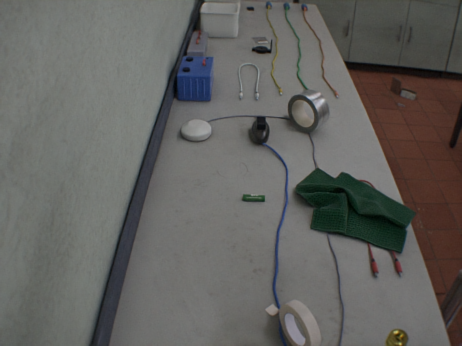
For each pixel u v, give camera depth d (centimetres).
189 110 130.1
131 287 78.6
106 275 74.1
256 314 74.7
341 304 76.4
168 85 135.2
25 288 42.8
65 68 52.6
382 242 88.1
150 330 71.4
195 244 87.9
